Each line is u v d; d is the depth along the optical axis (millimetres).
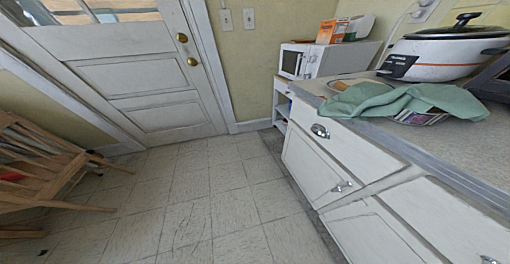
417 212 273
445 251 249
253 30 861
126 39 757
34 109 914
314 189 686
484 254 204
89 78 861
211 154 1338
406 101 244
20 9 739
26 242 817
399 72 438
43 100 886
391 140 258
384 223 355
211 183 1073
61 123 1031
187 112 1238
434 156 209
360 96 371
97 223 881
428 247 278
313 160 606
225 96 1170
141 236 808
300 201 921
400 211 305
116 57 816
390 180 325
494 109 304
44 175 734
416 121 261
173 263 702
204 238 782
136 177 1163
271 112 1486
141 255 736
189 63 879
